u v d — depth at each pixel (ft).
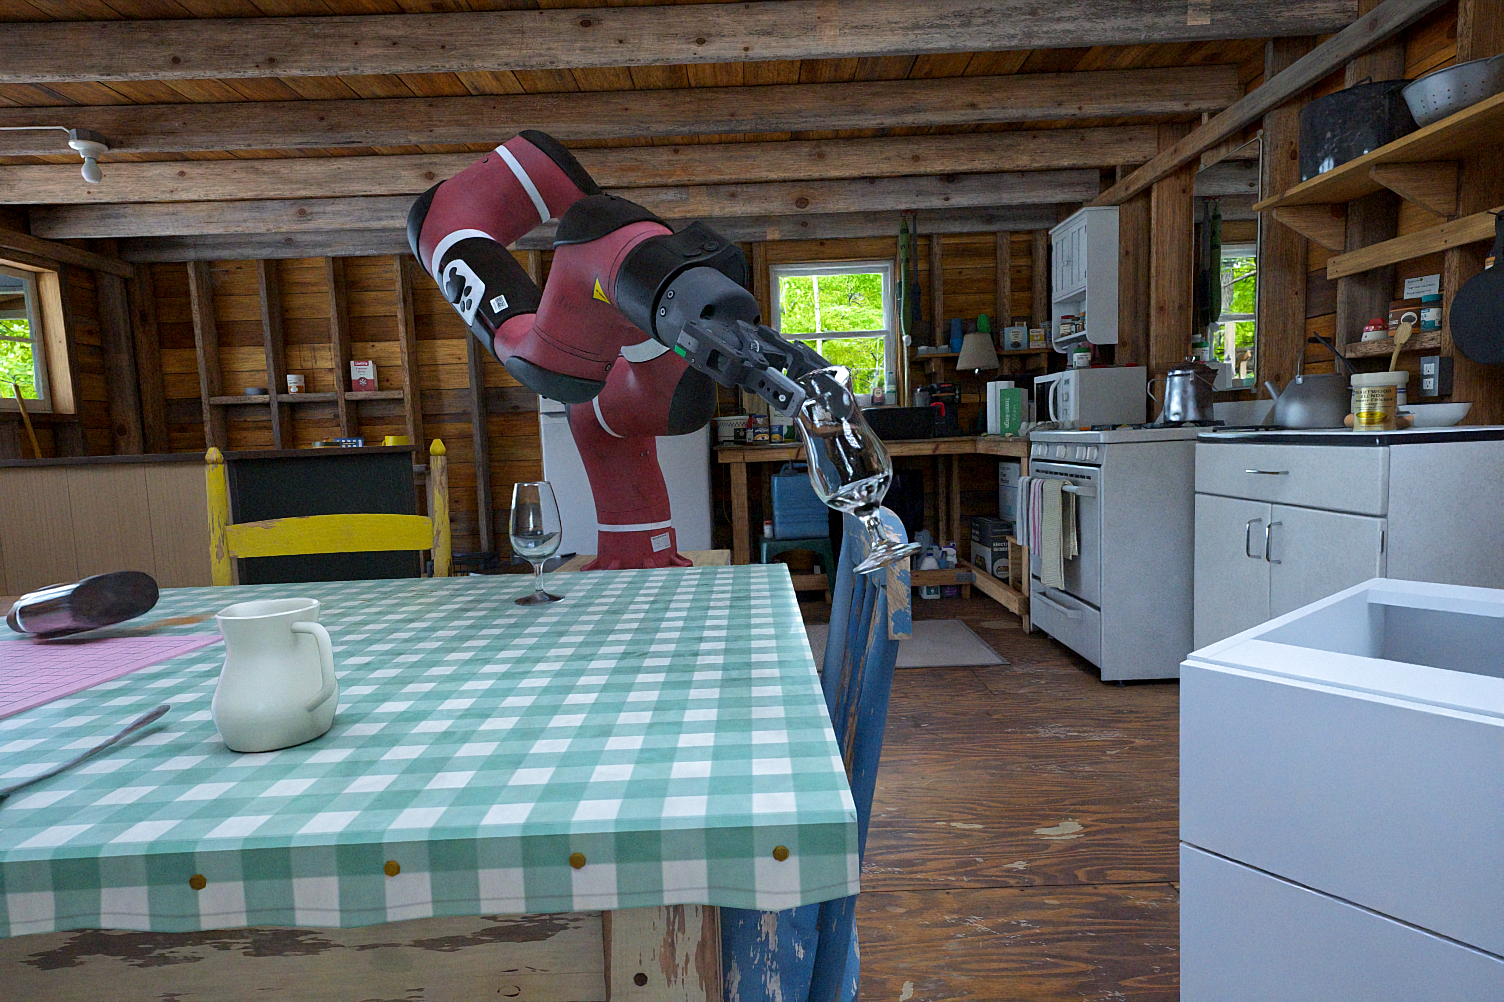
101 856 1.471
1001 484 15.700
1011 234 16.965
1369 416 6.586
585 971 1.717
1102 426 10.006
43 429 15.012
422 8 8.258
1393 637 3.759
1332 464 6.866
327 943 1.709
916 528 15.175
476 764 1.770
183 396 17.192
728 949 2.723
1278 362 10.037
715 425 17.292
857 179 14.326
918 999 4.579
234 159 12.314
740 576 3.940
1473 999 2.170
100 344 16.385
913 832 6.434
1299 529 7.304
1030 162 12.353
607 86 10.200
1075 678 10.095
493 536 17.408
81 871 1.473
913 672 10.583
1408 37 8.389
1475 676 2.409
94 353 16.228
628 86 10.221
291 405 17.215
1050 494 10.361
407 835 1.477
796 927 2.827
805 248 16.490
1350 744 2.325
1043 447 11.264
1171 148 11.689
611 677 2.367
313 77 9.700
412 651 2.761
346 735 1.983
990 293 17.072
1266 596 7.808
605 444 4.739
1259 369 10.119
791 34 8.353
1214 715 2.603
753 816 1.482
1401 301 7.997
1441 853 2.190
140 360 16.637
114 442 16.578
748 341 1.988
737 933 2.807
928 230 16.327
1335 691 2.357
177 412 17.219
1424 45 8.202
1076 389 12.697
